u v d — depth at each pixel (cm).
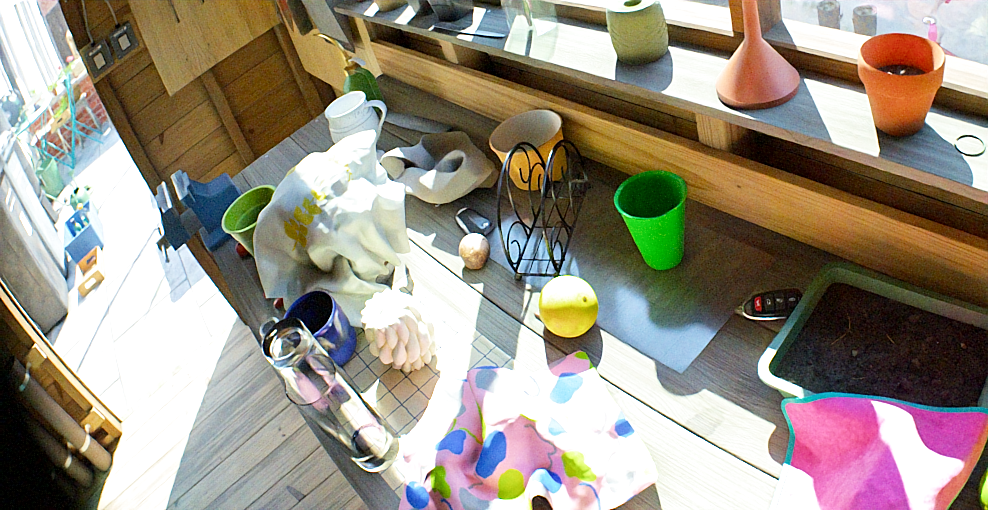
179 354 192.1
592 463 53.0
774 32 69.0
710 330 66.7
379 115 123.9
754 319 66.9
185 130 175.0
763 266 72.8
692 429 57.0
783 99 61.6
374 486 55.0
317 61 182.5
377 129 104.8
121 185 334.2
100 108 466.1
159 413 165.1
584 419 59.4
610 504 50.3
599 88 100.9
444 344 71.2
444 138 104.0
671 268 75.5
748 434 55.2
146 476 139.5
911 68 54.8
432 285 80.2
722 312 68.4
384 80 137.9
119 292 231.4
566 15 89.4
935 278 62.4
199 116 178.6
